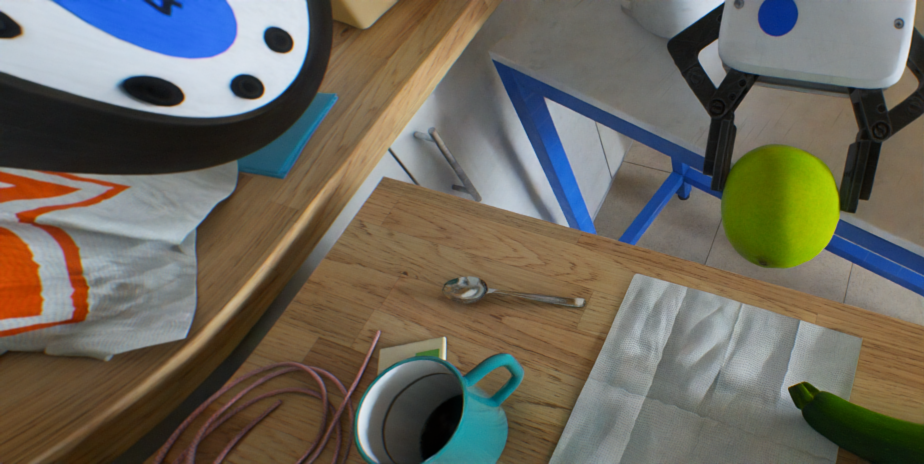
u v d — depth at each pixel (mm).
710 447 442
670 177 1545
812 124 677
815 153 655
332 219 623
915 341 478
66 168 156
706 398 462
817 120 680
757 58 287
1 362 521
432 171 824
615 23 793
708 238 1598
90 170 158
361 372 489
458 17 737
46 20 129
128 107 140
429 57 702
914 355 472
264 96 158
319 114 653
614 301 513
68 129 141
